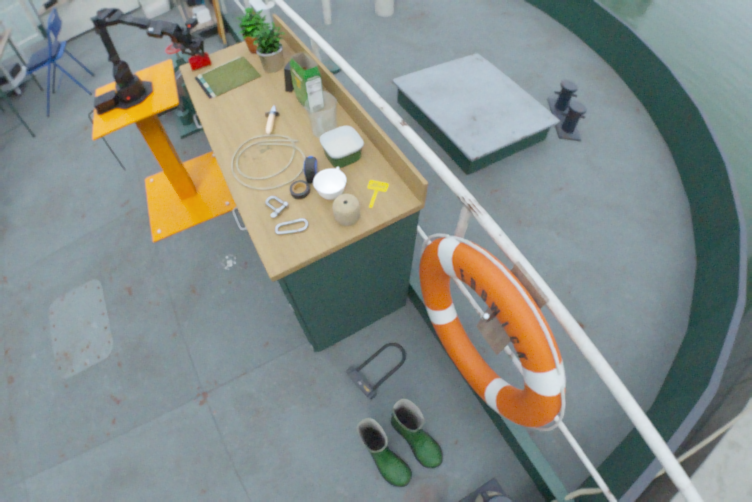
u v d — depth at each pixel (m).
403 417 1.614
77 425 1.570
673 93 2.384
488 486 1.475
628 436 1.529
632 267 2.014
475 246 0.938
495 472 1.516
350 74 1.311
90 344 1.786
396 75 2.856
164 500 1.431
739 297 1.449
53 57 2.485
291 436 1.604
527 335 0.832
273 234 1.131
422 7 3.466
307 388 1.714
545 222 2.168
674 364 1.688
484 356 1.786
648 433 0.709
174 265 2.034
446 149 2.403
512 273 0.942
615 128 2.605
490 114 2.351
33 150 2.581
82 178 2.389
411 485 1.499
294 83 1.368
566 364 1.752
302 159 1.279
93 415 1.603
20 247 2.100
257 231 1.137
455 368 1.758
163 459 1.525
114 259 2.053
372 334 1.846
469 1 3.567
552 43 3.186
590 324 1.851
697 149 2.176
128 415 1.617
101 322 1.852
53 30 2.326
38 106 2.900
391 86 2.784
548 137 2.527
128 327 1.845
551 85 2.839
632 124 2.640
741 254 1.567
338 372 1.753
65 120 2.747
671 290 1.935
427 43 3.105
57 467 1.453
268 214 1.167
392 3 3.274
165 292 1.951
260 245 1.113
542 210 2.211
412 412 1.454
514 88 2.499
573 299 1.924
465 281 0.982
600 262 2.033
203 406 1.659
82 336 1.807
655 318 1.853
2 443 1.474
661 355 1.748
